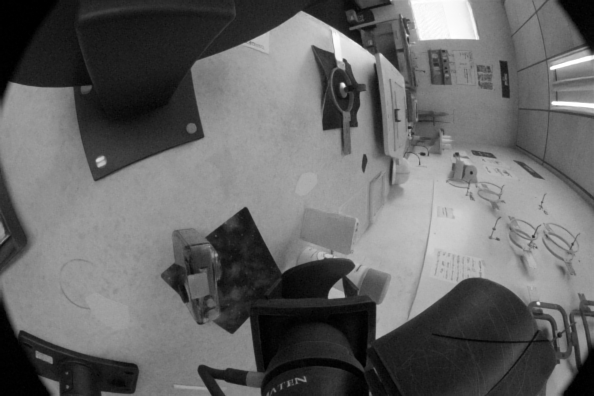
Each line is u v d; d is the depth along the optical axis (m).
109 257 0.118
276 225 0.327
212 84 0.187
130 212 0.139
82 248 0.091
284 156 0.316
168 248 0.179
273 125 0.284
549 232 0.324
